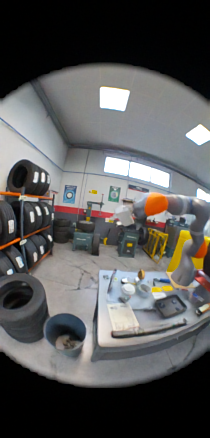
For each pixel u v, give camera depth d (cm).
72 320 65.3
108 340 26.8
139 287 62.1
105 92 89.6
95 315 89.0
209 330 44.8
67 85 65.1
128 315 42.1
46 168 226.1
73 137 269.8
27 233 135.9
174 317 36.4
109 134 244.4
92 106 132.2
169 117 117.2
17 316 37.5
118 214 50.5
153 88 58.6
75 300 124.8
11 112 50.3
